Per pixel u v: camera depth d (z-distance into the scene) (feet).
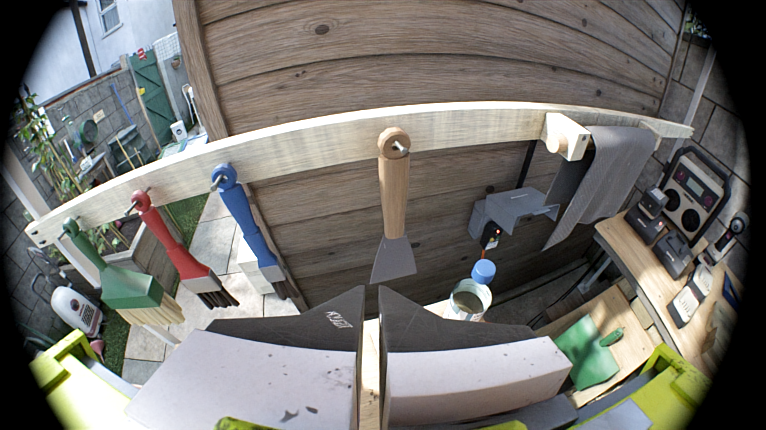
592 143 0.823
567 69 1.586
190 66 1.030
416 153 1.865
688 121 1.396
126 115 6.921
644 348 1.159
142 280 0.873
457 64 1.456
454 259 2.992
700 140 1.508
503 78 1.569
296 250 2.252
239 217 0.758
